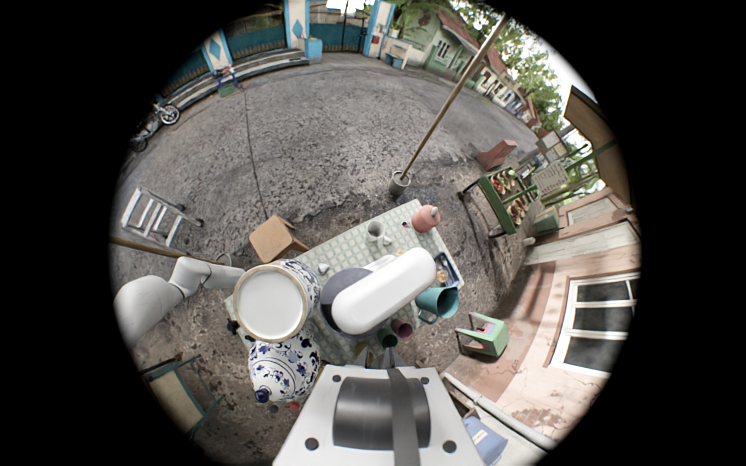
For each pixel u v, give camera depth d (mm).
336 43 2499
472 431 394
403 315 639
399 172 1519
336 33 2073
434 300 504
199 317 818
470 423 458
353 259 645
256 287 201
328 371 76
